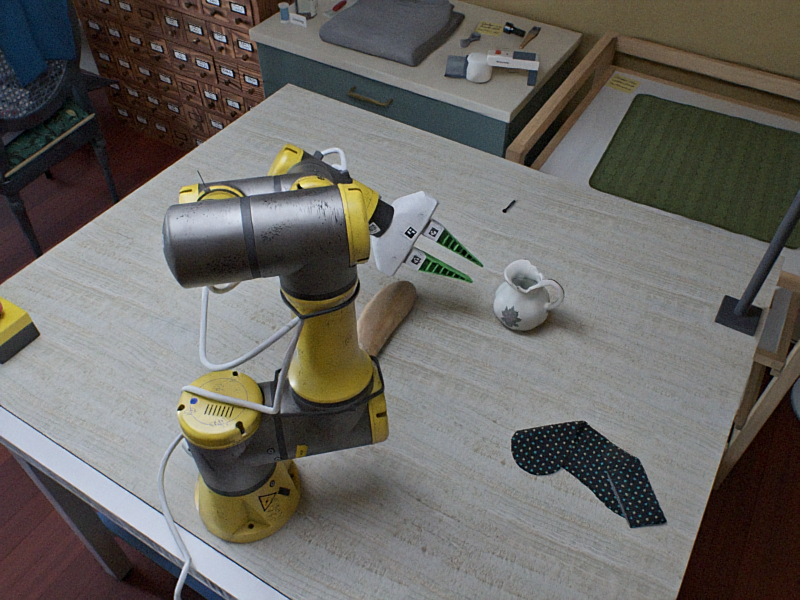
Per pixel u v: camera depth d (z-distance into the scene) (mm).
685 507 864
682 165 1586
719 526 1790
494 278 1137
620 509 858
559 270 1154
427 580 796
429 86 1740
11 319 985
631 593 790
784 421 2017
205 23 2324
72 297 1090
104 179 2742
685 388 991
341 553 815
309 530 834
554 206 1270
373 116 1466
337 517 846
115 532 1506
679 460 910
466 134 1786
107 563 1570
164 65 2582
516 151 1484
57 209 2610
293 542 823
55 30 2007
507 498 868
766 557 1736
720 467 1792
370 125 1442
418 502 862
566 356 1027
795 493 1859
